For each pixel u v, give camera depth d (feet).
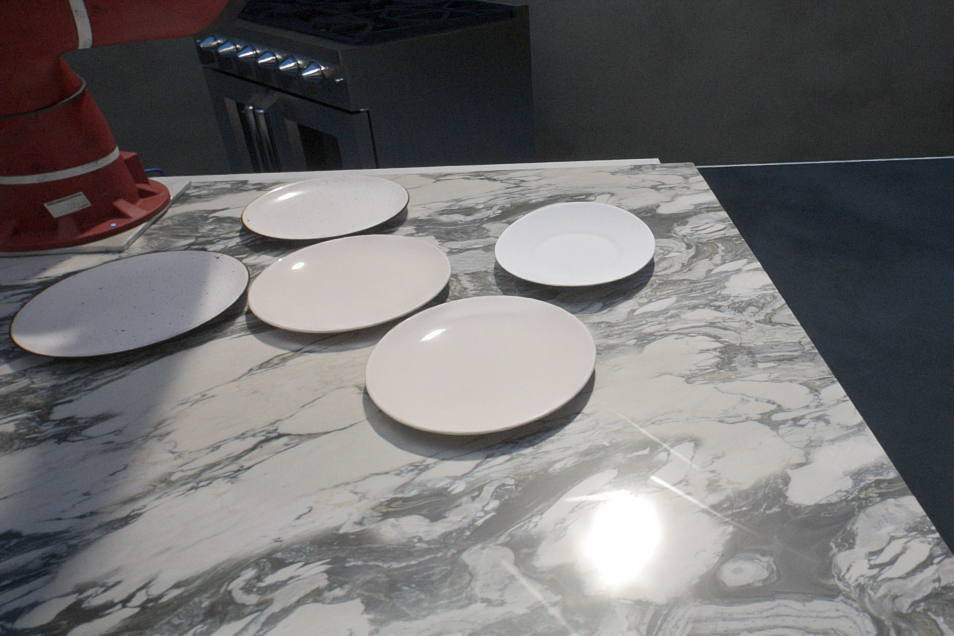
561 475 1.722
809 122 10.431
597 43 9.365
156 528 1.559
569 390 1.937
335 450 1.782
